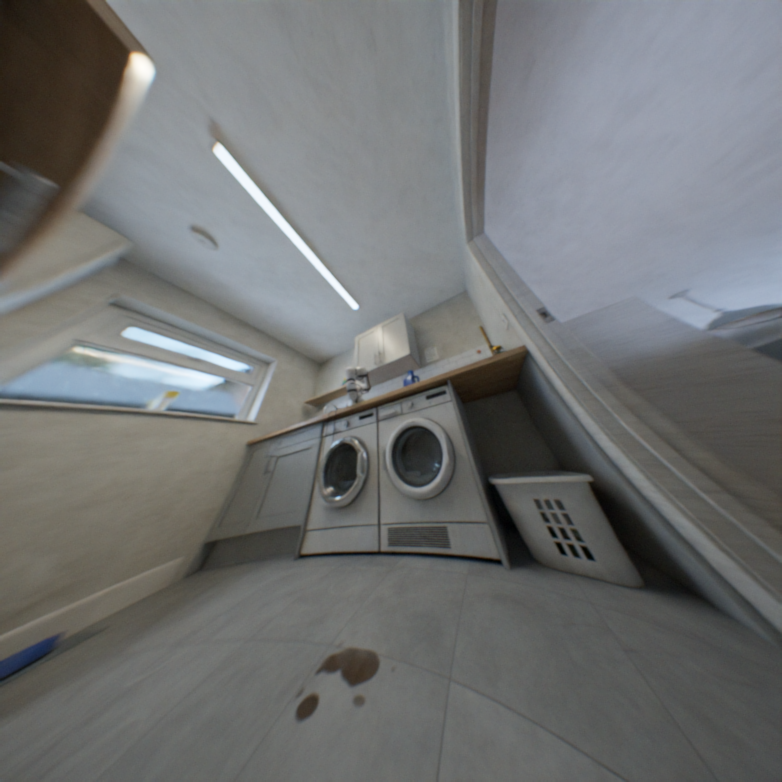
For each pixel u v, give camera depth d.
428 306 2.327
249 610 0.761
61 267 1.300
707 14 1.269
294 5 1.031
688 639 0.504
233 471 1.730
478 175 1.169
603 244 2.023
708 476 0.539
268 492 1.453
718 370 0.694
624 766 0.332
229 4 1.036
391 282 1.987
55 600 1.208
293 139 1.234
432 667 0.420
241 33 1.066
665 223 2.001
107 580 1.286
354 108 1.175
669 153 1.609
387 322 2.125
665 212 1.921
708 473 0.541
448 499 0.850
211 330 1.946
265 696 0.464
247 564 1.268
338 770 0.346
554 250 1.964
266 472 1.523
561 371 0.754
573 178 1.557
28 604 1.177
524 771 0.321
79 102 0.319
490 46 0.931
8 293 1.084
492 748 0.335
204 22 1.060
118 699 0.634
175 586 1.334
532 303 0.949
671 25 1.252
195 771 0.414
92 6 0.280
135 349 1.665
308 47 1.077
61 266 1.201
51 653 1.086
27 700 0.822
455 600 0.561
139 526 1.365
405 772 0.329
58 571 1.217
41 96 0.320
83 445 1.315
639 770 0.332
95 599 1.255
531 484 0.751
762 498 0.513
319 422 1.533
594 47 1.216
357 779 0.335
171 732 0.487
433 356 1.967
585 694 0.387
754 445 0.617
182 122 1.221
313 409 2.601
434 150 1.304
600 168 1.557
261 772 0.375
